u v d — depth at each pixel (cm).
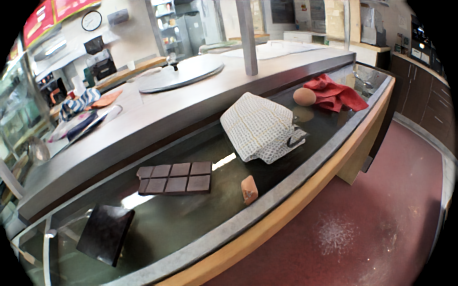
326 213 93.7
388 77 49.1
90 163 26.2
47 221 20.9
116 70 166.3
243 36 35.5
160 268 15.4
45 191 21.4
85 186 27.4
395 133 130.4
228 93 36.5
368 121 29.5
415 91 104.9
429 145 98.9
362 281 52.5
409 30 85.4
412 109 118.7
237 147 27.1
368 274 53.8
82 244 16.4
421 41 61.8
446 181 56.7
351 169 98.8
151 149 32.9
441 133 79.2
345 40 61.6
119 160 29.7
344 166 103.9
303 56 55.2
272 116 26.1
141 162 31.2
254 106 29.6
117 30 156.7
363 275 55.0
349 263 64.5
